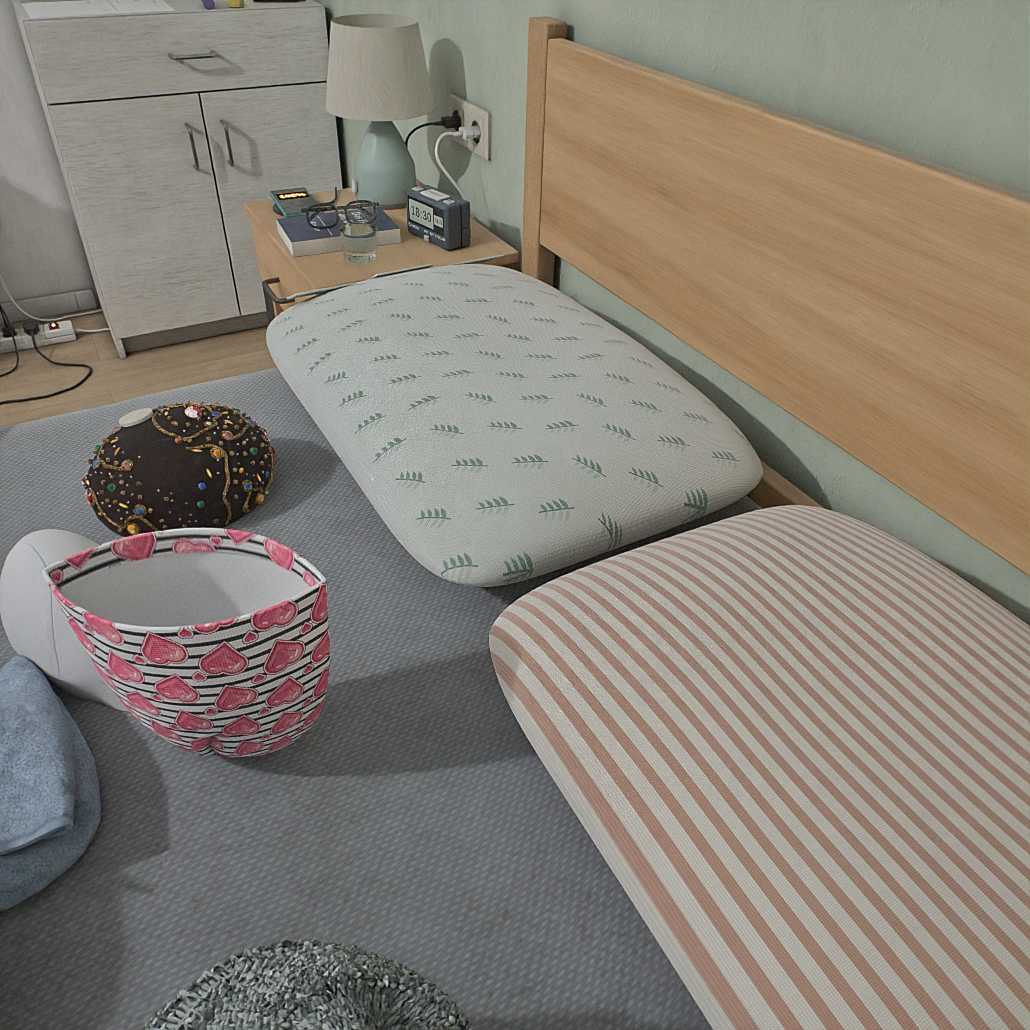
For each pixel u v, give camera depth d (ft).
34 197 7.644
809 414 3.205
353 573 3.069
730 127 3.155
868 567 2.426
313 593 2.024
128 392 7.137
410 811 2.323
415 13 5.530
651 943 2.059
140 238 7.054
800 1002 1.595
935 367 2.669
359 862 2.204
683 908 1.791
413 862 2.208
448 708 2.602
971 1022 1.501
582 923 2.093
